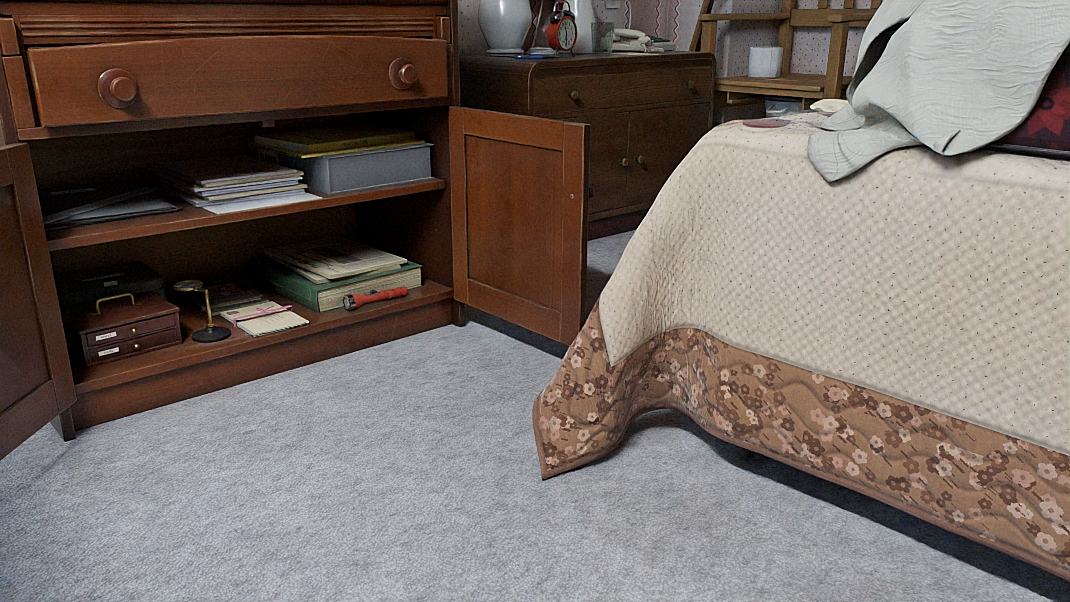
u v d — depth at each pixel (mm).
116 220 1509
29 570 1117
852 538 1181
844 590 1076
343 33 1609
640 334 1329
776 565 1123
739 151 1193
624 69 2574
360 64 1601
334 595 1066
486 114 1693
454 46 1758
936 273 1017
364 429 1483
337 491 1293
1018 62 919
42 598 1064
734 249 1223
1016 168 944
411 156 1838
